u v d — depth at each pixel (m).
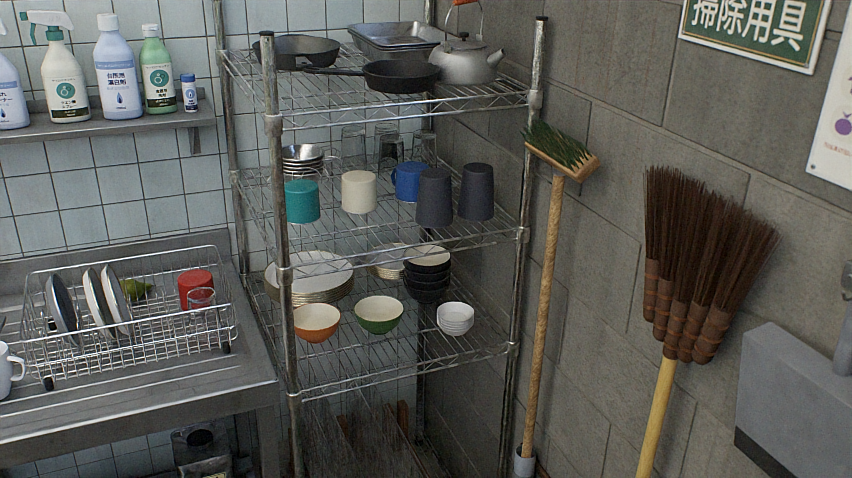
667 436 1.328
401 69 1.572
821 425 0.930
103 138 1.782
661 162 1.227
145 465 2.225
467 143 1.912
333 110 1.355
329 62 1.642
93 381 1.543
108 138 1.787
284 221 1.402
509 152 1.720
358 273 2.234
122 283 1.803
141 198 1.880
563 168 1.356
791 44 0.948
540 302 1.559
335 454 2.401
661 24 1.175
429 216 1.618
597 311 1.483
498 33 1.670
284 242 1.420
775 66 0.986
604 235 1.411
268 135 1.319
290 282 1.460
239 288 1.884
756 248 1.011
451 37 1.729
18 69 1.650
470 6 1.776
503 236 1.805
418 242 2.252
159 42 1.649
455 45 1.522
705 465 1.244
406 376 1.698
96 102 1.735
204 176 1.920
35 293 1.844
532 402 1.685
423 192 1.606
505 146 1.723
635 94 1.261
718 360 1.175
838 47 0.896
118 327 1.575
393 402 2.510
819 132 0.931
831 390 0.902
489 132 1.798
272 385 1.549
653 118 1.228
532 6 1.520
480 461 2.172
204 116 1.699
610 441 1.514
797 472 1.003
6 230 1.784
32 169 1.749
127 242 1.903
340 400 2.419
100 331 1.566
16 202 1.766
